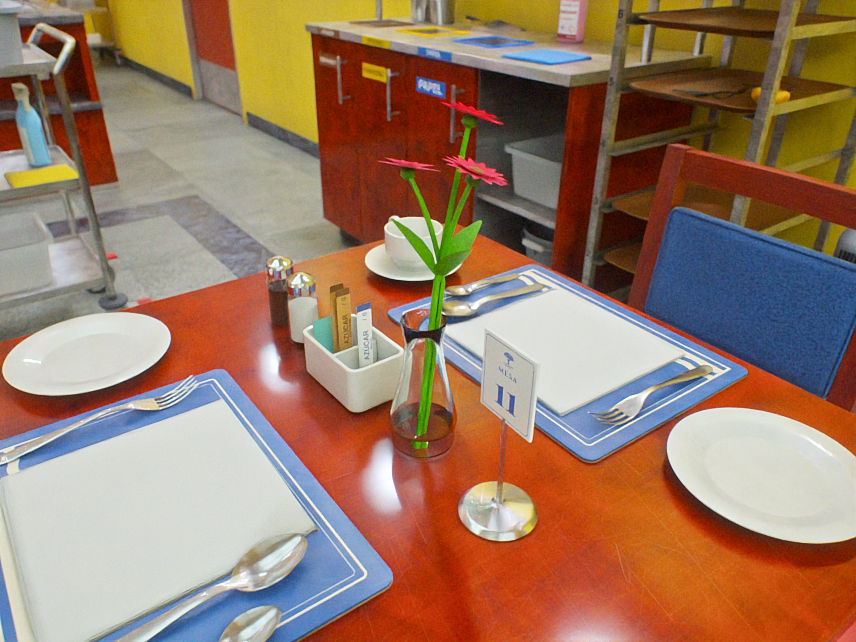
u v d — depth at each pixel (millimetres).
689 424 664
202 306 903
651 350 796
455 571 526
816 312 993
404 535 558
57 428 668
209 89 5513
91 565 516
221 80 5245
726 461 630
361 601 497
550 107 2180
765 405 719
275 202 3462
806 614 495
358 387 681
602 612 495
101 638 468
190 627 476
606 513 581
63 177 1994
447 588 512
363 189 2651
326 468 628
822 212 982
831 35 1695
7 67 1756
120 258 2839
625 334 828
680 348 810
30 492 584
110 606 487
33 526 550
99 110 3431
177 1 5380
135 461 620
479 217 2185
